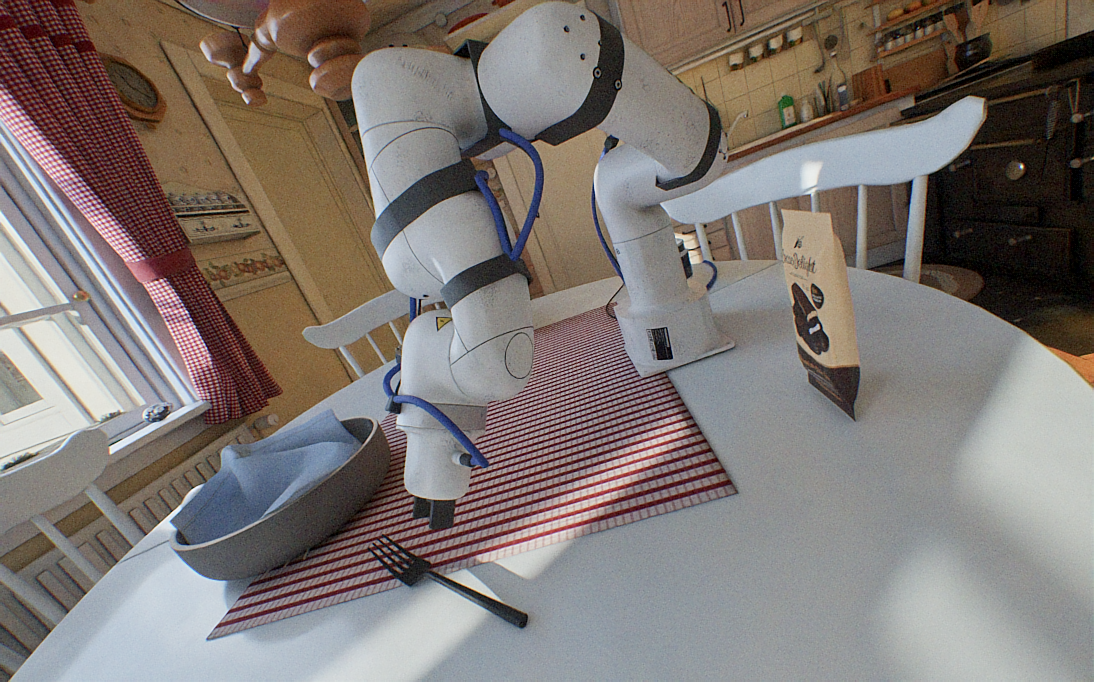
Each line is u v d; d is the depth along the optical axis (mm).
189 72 1773
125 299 1311
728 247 2468
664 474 369
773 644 222
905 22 2492
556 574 314
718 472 347
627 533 326
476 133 381
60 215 1226
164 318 1338
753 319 603
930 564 230
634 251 527
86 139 1224
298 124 2642
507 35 312
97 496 825
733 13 2298
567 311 1031
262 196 1951
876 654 202
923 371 374
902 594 222
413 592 349
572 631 268
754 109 2726
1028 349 353
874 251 2439
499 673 260
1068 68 1363
